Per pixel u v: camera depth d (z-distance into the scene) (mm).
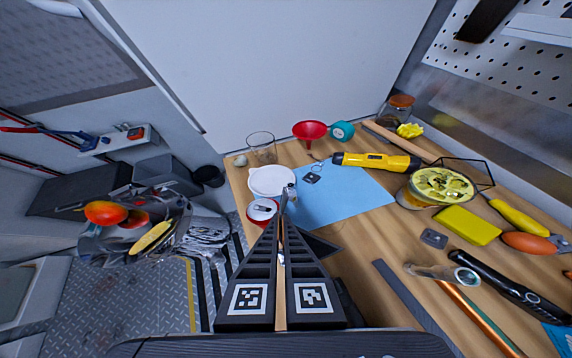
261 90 375
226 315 67
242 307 70
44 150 946
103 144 894
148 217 721
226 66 313
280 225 162
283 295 295
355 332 57
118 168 1095
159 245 649
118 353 51
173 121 1012
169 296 1058
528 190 340
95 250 663
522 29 198
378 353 50
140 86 803
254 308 69
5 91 685
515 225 314
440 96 406
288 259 100
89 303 1081
